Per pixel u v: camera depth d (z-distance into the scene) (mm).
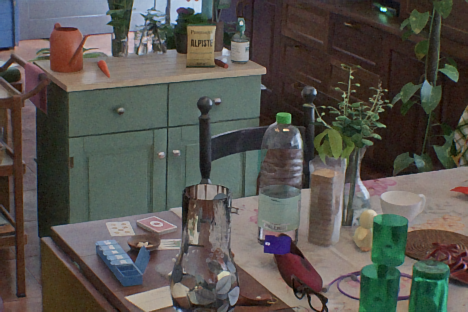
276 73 6669
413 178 3507
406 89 4953
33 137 6309
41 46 8353
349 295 2697
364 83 5880
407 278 2812
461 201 3337
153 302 2635
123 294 2677
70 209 4394
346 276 2800
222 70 4509
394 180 3484
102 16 8742
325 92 6215
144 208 4536
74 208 4400
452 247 2722
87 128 4329
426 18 4840
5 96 4286
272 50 6694
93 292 2744
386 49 5664
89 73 4400
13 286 4502
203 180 3500
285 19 6512
